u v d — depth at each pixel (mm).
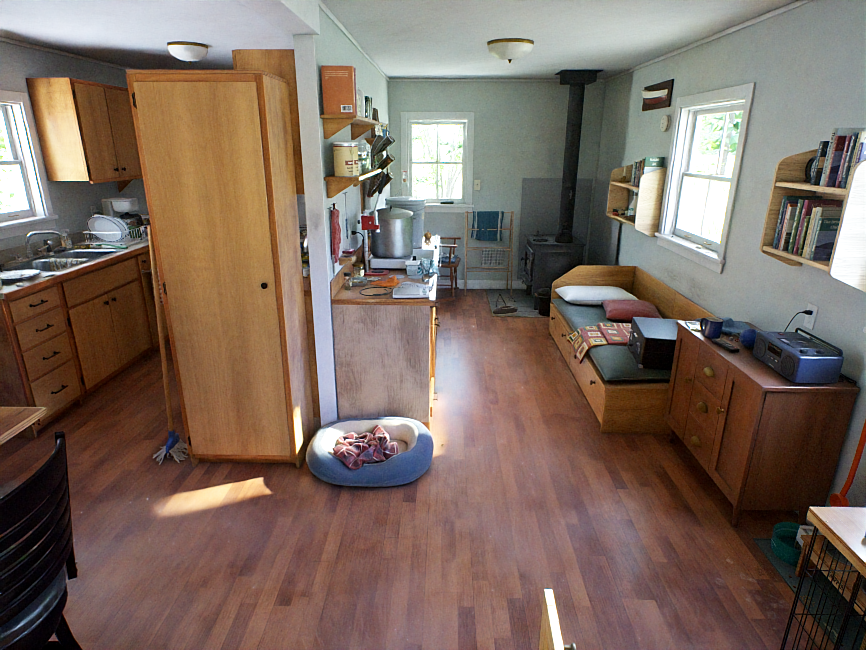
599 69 5201
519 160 6236
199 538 2466
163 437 3310
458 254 6607
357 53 3948
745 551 2402
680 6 2820
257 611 2083
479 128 6133
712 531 2525
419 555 2370
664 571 2287
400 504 2705
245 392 2823
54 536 1368
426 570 2287
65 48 4164
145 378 4136
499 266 6644
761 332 2529
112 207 4657
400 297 3108
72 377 3566
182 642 1953
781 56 2837
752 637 1982
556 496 2771
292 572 2273
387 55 4429
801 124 2671
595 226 6216
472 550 2401
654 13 2973
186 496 2759
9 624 1301
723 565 2321
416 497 2759
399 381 3261
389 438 3171
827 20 2497
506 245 6558
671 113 4216
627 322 4084
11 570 1244
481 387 4008
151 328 4522
